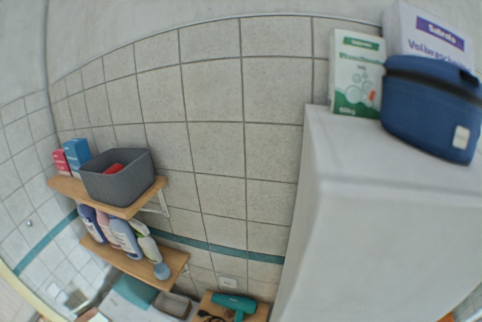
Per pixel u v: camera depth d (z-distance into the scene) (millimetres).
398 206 101
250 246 651
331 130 218
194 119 481
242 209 578
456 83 92
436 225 95
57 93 593
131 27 396
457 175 110
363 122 260
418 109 147
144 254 728
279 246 613
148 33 398
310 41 319
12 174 481
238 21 336
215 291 921
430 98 126
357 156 152
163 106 487
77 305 780
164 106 486
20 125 497
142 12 367
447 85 101
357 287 150
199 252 760
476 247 82
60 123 676
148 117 517
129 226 673
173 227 727
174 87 452
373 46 221
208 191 582
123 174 434
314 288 165
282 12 307
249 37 349
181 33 376
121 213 442
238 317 739
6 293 707
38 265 583
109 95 518
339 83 270
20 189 530
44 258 633
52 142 705
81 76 513
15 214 492
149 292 970
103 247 783
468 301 348
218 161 521
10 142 454
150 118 517
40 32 423
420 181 110
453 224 88
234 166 515
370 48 224
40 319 1007
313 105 373
